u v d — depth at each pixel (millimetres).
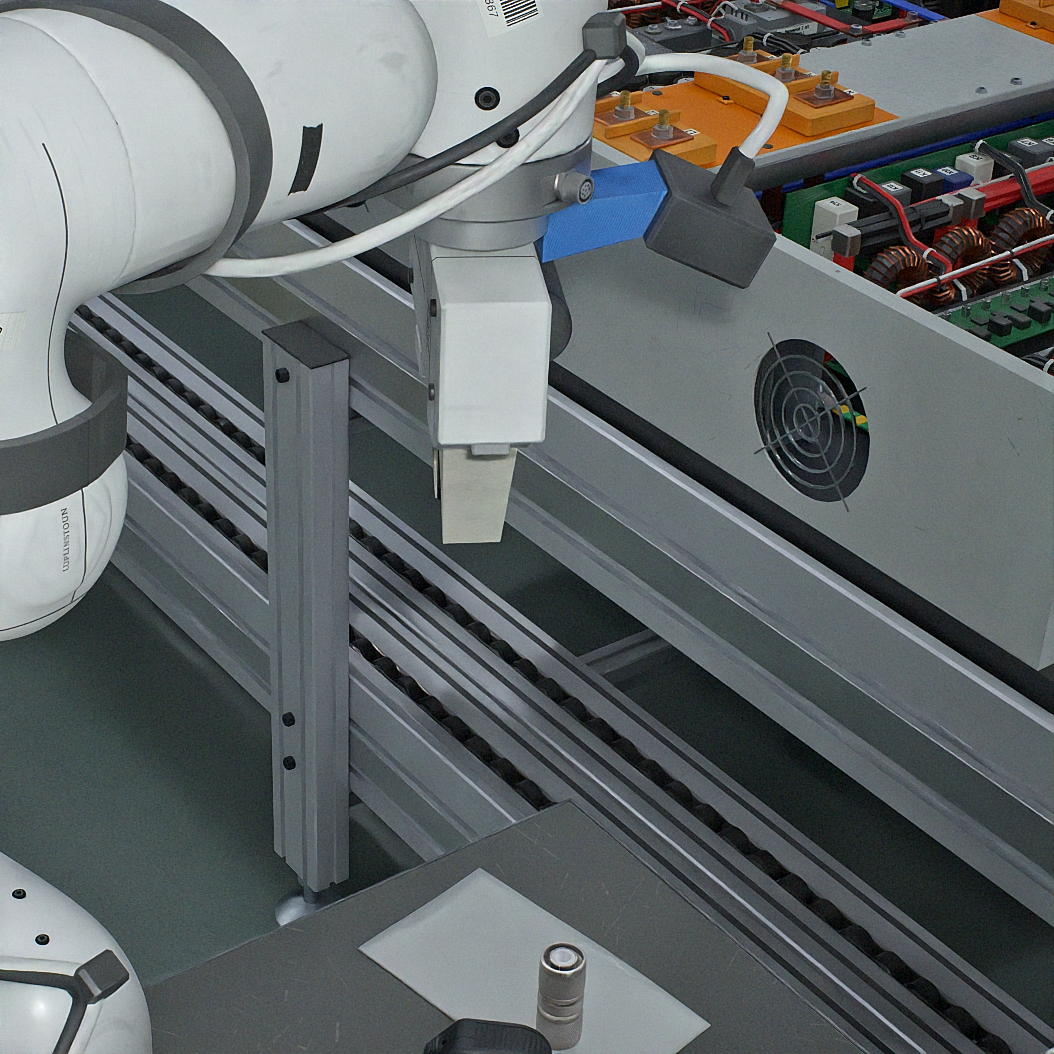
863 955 1790
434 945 1111
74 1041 679
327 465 1928
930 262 1602
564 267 1621
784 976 1763
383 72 635
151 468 2407
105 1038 696
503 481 794
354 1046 1052
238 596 2208
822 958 1783
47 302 568
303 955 1104
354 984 1088
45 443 574
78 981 685
